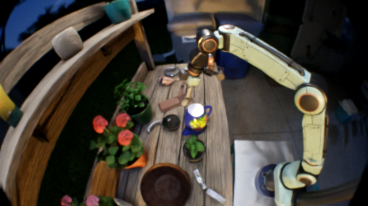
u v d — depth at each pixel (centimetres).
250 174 49.1
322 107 12.0
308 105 14.1
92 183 33.7
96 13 33.3
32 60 15.0
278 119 133.5
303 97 14.5
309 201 17.3
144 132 55.3
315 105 12.8
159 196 36.7
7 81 8.8
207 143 47.9
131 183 40.6
